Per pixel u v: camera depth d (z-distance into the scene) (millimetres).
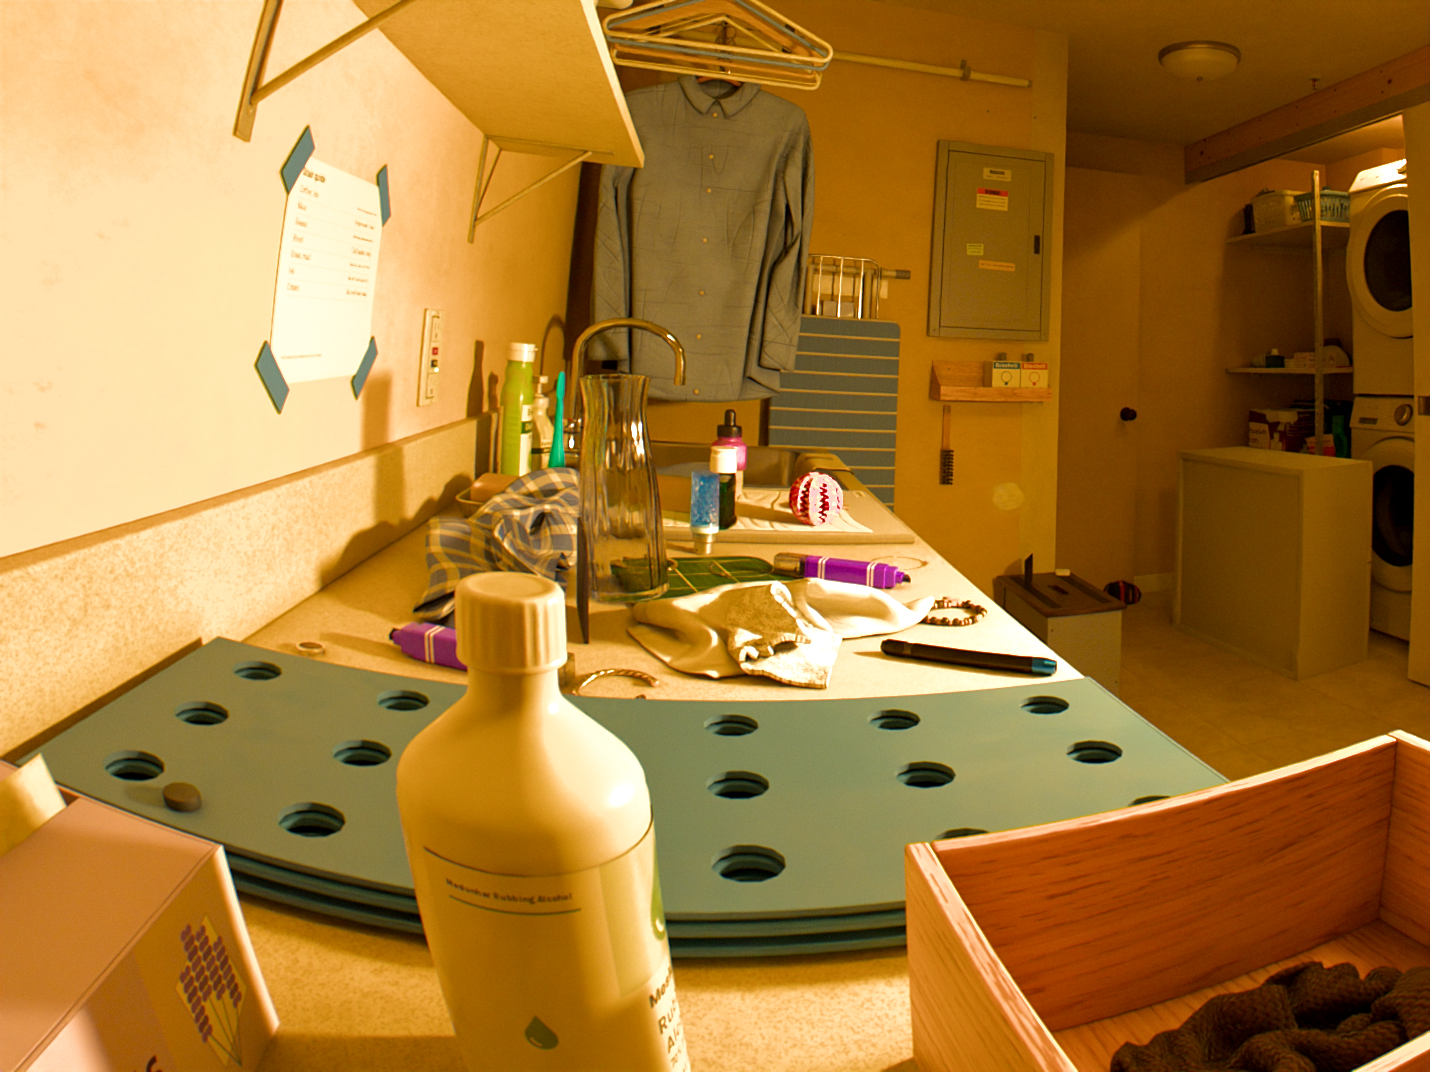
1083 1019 202
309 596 458
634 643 551
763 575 787
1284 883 244
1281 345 4405
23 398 192
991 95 2768
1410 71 2974
